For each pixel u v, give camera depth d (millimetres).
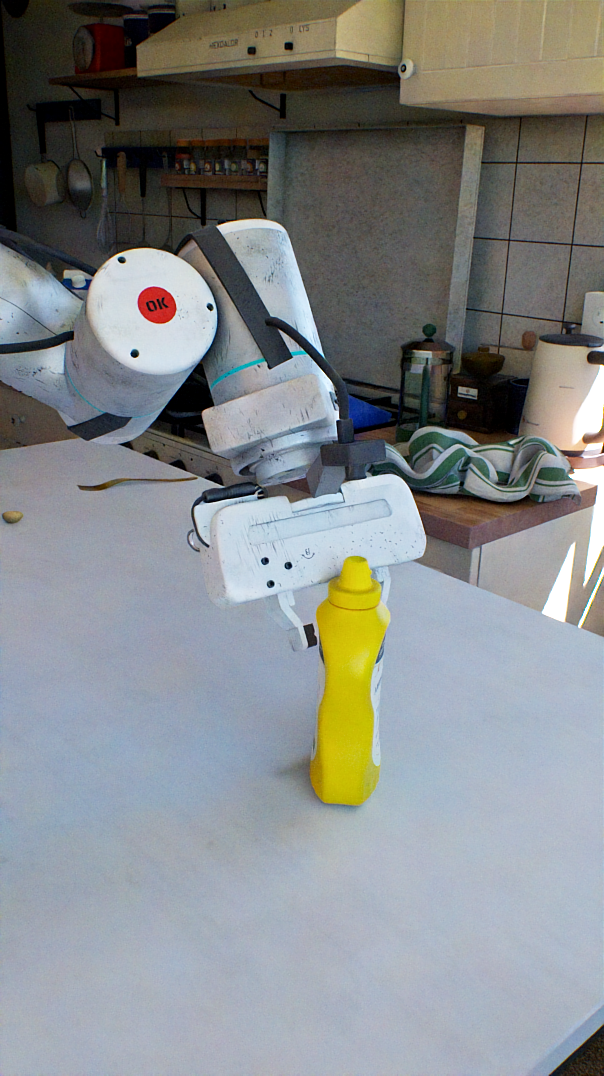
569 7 1479
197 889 661
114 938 617
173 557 1246
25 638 1015
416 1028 557
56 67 3120
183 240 767
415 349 1771
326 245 2308
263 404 730
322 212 2299
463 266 2009
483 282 2074
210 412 738
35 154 3328
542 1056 542
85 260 3236
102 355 725
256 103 2480
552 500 1528
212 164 2553
